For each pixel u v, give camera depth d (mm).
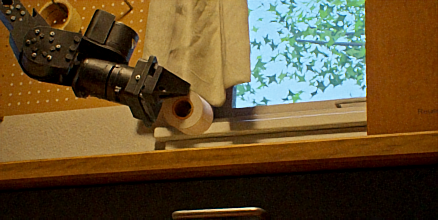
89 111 2104
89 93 1309
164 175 1152
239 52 1851
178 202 1150
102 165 1168
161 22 2040
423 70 1097
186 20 1913
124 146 2043
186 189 1152
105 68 1294
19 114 2135
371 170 1077
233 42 1863
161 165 1138
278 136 1906
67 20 2095
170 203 1154
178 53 1904
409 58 1108
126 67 1298
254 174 1132
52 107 2109
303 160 1075
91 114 2100
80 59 1365
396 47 1118
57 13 2166
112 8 2137
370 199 1065
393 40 1122
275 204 1104
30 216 1220
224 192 1133
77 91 1311
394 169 1067
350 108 1882
